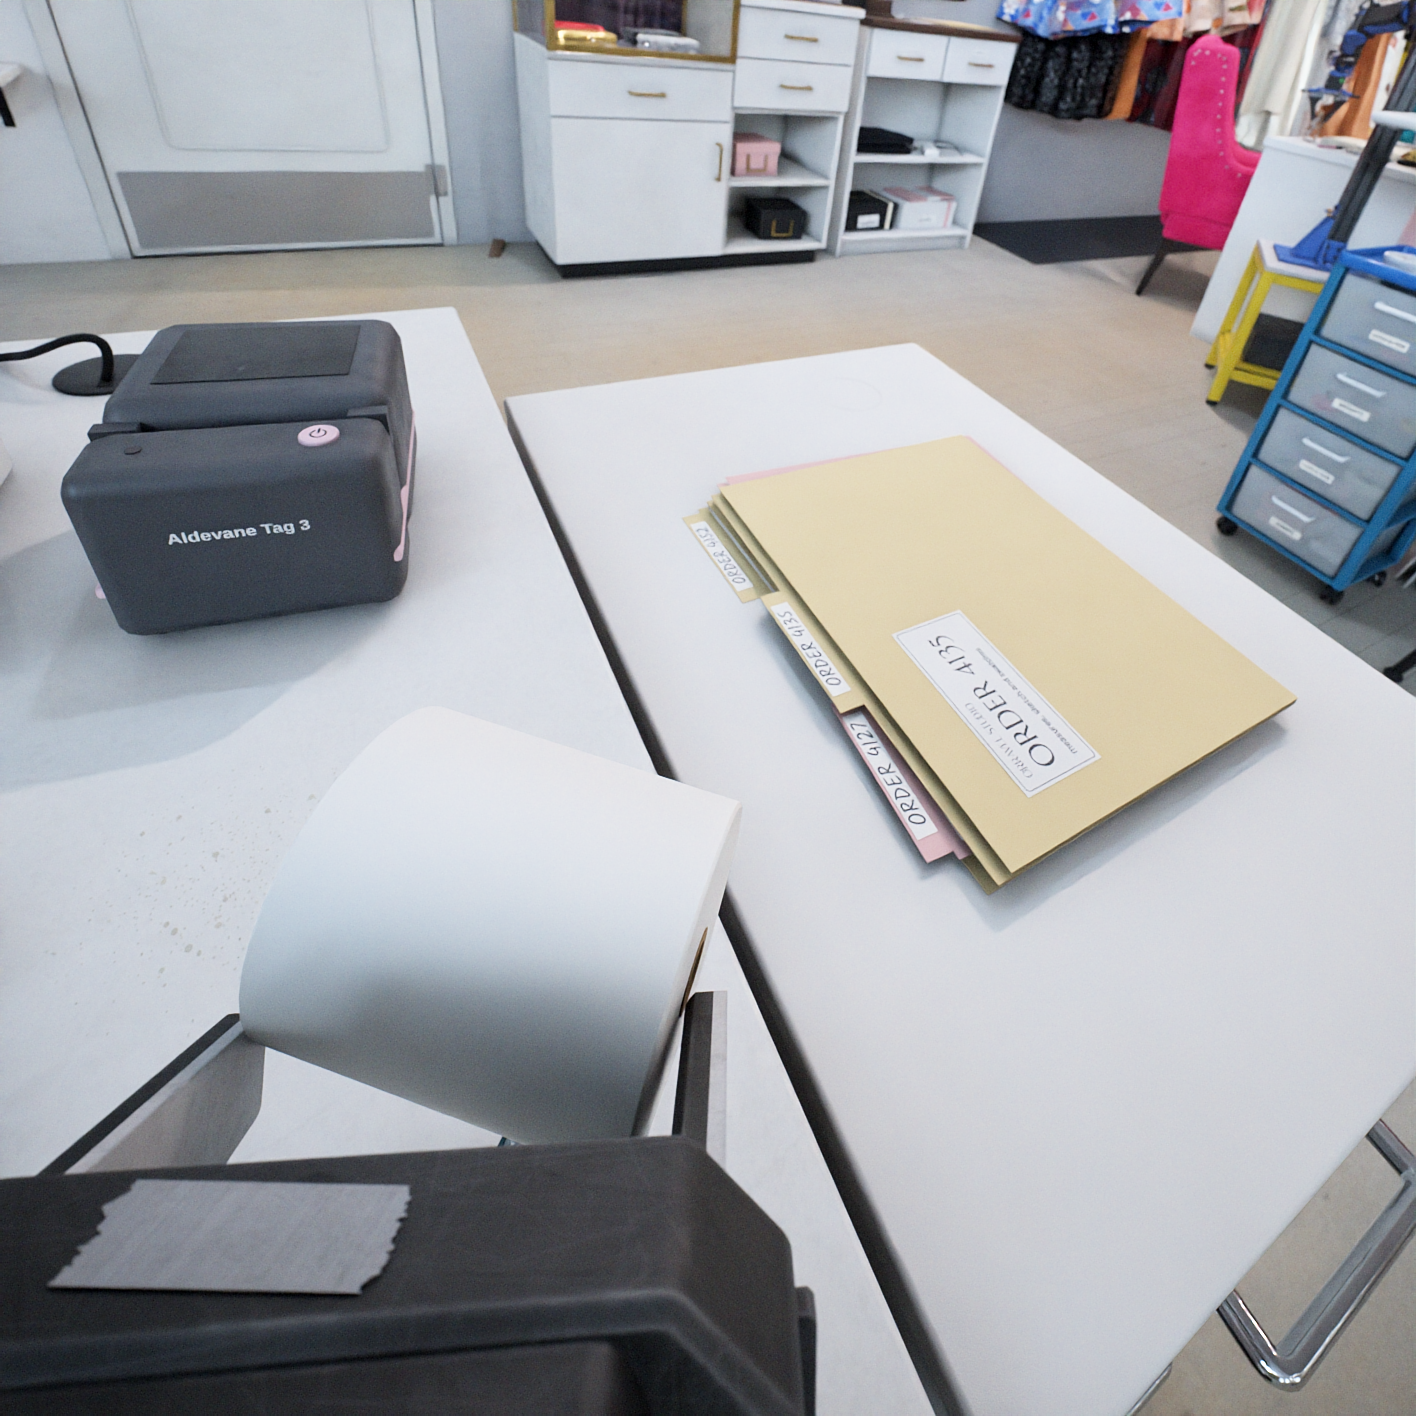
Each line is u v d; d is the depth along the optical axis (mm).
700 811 171
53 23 2105
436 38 2557
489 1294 87
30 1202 97
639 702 398
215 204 2485
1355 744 431
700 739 380
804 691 414
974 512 547
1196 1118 274
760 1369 89
